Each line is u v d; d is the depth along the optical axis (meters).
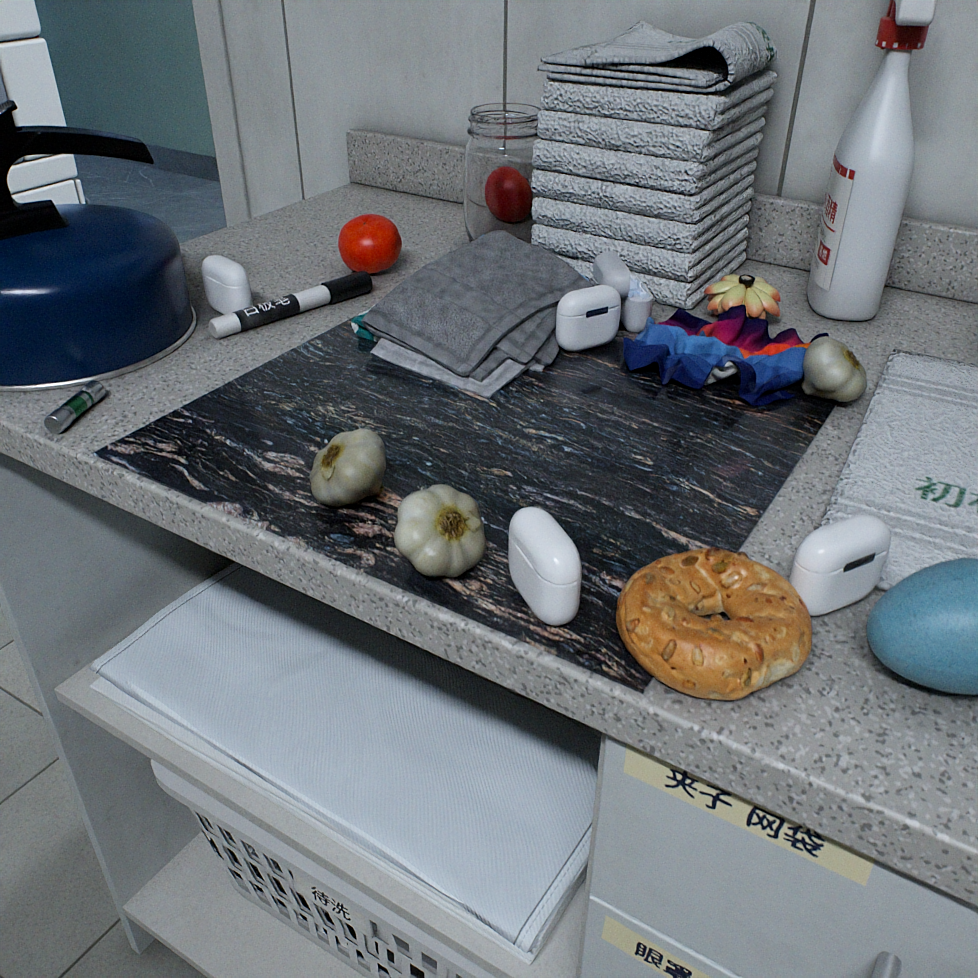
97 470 0.570
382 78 1.024
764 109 0.786
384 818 0.753
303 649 0.918
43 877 1.266
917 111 0.759
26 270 0.621
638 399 0.636
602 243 0.782
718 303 0.742
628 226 0.761
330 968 1.056
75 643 0.932
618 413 0.620
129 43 4.066
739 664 0.392
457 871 0.716
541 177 0.783
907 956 0.408
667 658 0.398
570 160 0.759
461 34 0.948
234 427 0.602
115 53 4.142
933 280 0.795
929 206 0.788
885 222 0.704
